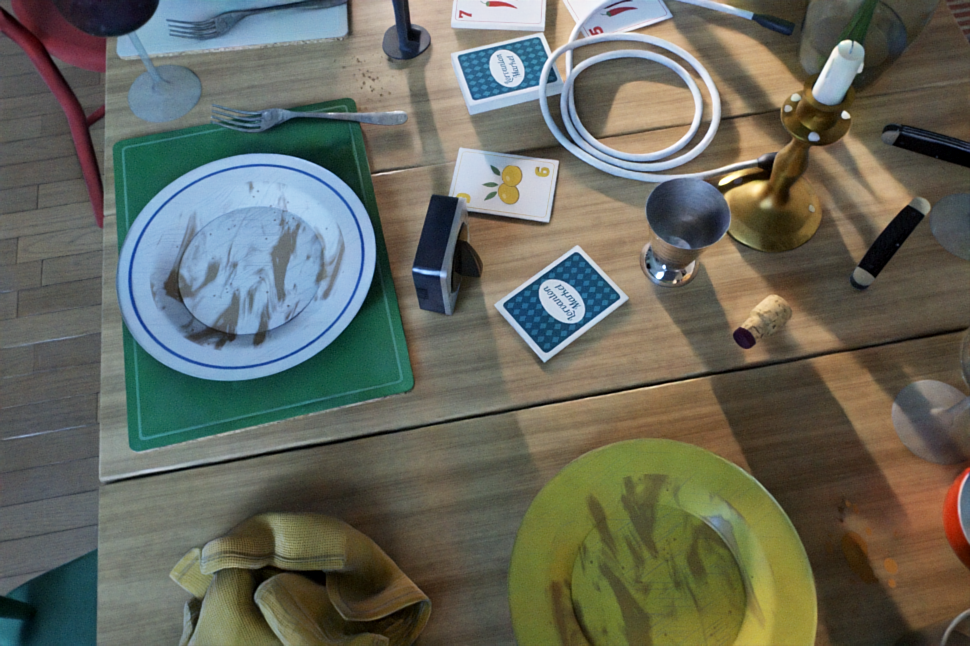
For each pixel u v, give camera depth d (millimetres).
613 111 756
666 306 672
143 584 584
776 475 614
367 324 660
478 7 802
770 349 656
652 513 588
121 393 643
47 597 861
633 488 589
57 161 1642
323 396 635
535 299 673
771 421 631
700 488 586
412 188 722
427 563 589
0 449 1396
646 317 668
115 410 638
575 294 675
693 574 570
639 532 582
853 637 567
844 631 569
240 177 698
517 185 721
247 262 676
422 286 627
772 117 752
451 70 777
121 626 572
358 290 651
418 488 611
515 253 694
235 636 525
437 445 625
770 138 742
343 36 790
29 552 1324
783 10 806
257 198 699
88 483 1370
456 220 624
